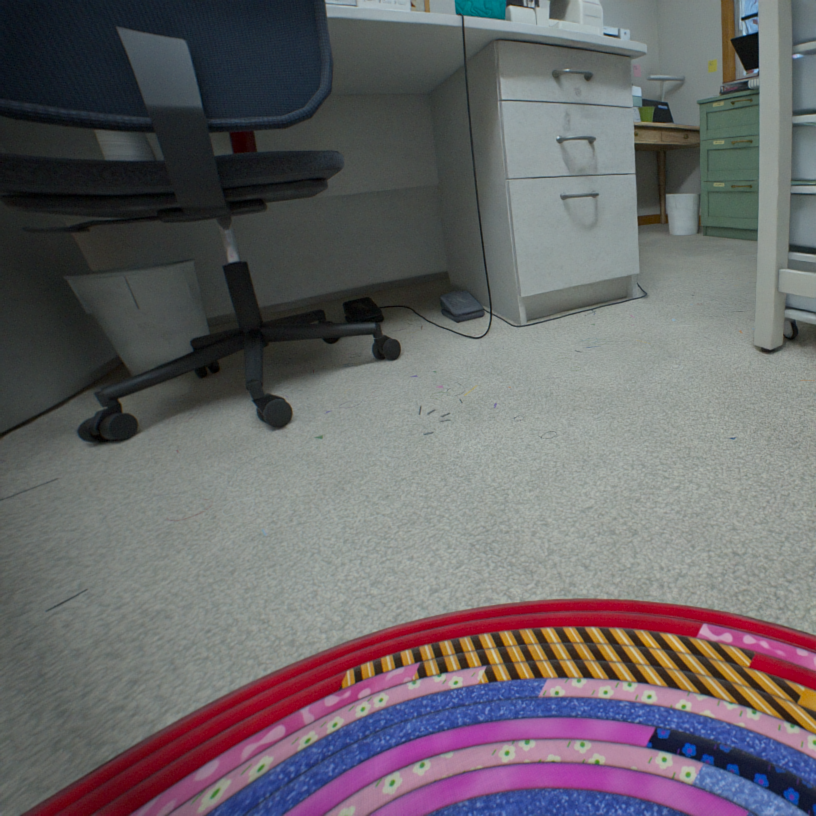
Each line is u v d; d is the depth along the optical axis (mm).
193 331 958
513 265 1129
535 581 397
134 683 281
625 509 494
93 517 449
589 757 241
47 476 531
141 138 634
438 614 356
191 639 310
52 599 352
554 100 1064
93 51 464
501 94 978
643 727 261
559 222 1159
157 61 483
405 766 231
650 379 827
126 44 468
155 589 354
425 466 577
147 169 519
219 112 541
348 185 1315
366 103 1282
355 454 601
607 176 1218
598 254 1262
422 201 1549
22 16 441
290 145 1173
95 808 224
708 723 261
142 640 310
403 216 1519
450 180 1392
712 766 234
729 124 2496
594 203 1213
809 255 872
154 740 245
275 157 631
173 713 262
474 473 563
